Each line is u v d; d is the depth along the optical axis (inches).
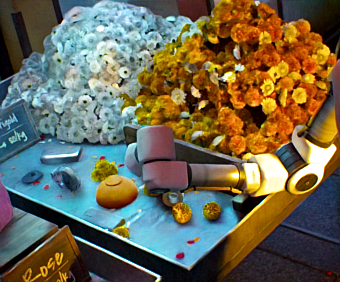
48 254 64.08
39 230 67.87
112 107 89.97
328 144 63.94
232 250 68.15
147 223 75.21
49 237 67.61
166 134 60.32
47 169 87.58
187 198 77.98
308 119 79.27
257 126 81.80
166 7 167.79
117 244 69.69
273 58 78.14
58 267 64.84
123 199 78.13
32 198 76.64
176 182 59.99
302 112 79.74
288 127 75.57
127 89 90.75
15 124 91.36
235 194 76.54
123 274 64.81
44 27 126.26
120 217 74.75
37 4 124.22
